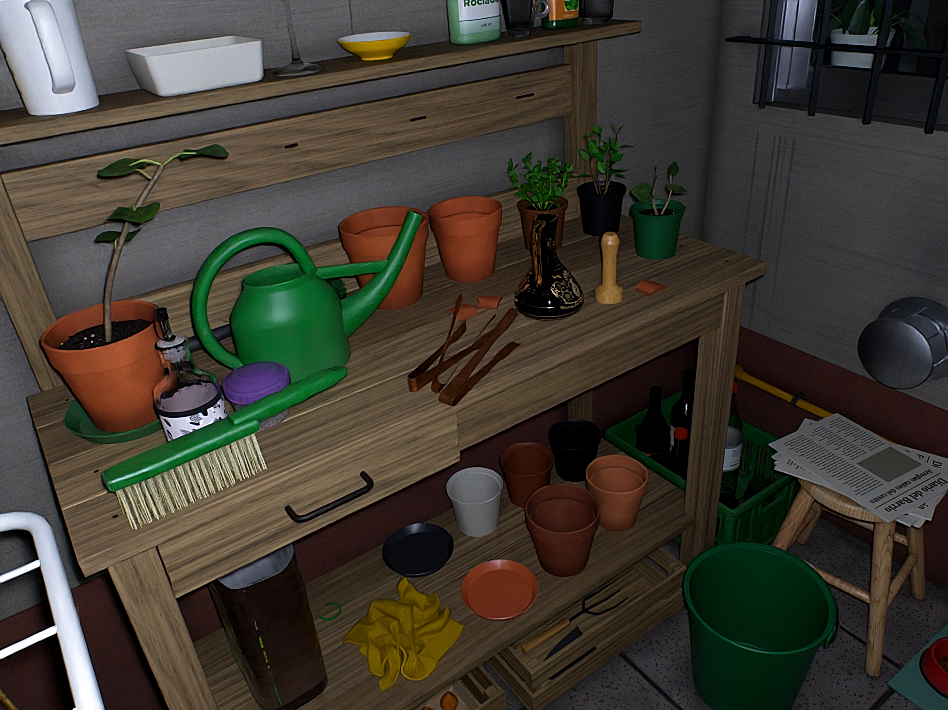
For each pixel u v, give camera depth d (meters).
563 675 1.431
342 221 1.166
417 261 1.154
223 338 1.102
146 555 0.796
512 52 1.159
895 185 1.414
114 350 0.851
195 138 1.035
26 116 0.865
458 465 1.639
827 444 1.484
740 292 1.271
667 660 1.508
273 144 1.101
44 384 1.025
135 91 0.974
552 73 1.349
